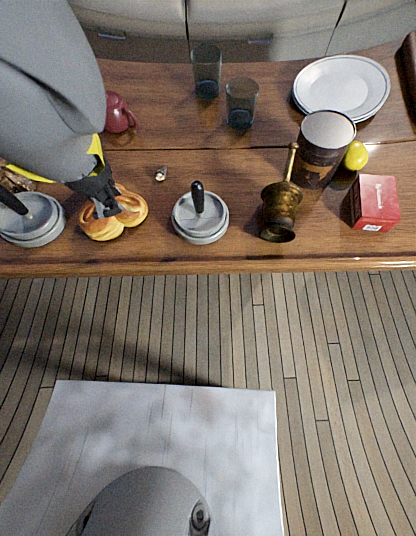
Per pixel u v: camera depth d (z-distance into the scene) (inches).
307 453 42.34
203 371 47.04
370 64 33.01
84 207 24.67
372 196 24.64
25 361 47.93
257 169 28.46
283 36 60.80
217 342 49.02
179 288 53.28
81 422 18.84
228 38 60.04
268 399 19.34
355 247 24.86
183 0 59.81
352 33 62.03
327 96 31.84
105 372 47.05
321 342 49.03
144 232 25.50
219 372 46.97
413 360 47.90
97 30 59.34
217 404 19.21
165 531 14.01
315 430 43.52
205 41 60.75
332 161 24.24
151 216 26.20
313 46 62.61
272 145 29.78
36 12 8.20
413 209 26.43
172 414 18.97
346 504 40.48
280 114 31.75
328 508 40.24
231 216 26.20
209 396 19.42
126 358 47.96
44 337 49.52
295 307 51.68
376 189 24.94
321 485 41.00
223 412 19.01
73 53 9.19
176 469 17.74
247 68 35.10
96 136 14.32
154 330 49.94
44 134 10.58
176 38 59.97
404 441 43.36
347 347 48.68
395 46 35.29
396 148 29.42
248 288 53.26
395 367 47.38
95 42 61.79
